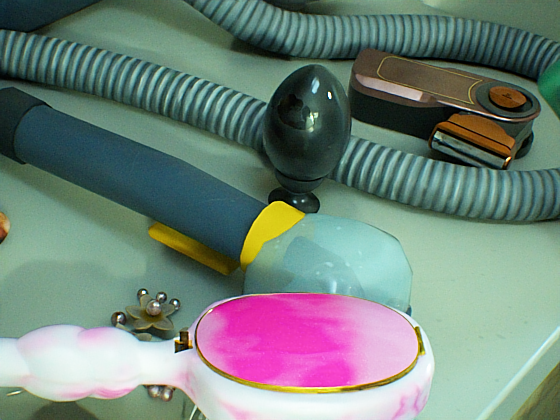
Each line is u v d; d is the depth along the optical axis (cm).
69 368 61.5
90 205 80.1
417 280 78.7
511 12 105.9
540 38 100.2
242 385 61.0
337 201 84.2
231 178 84.6
